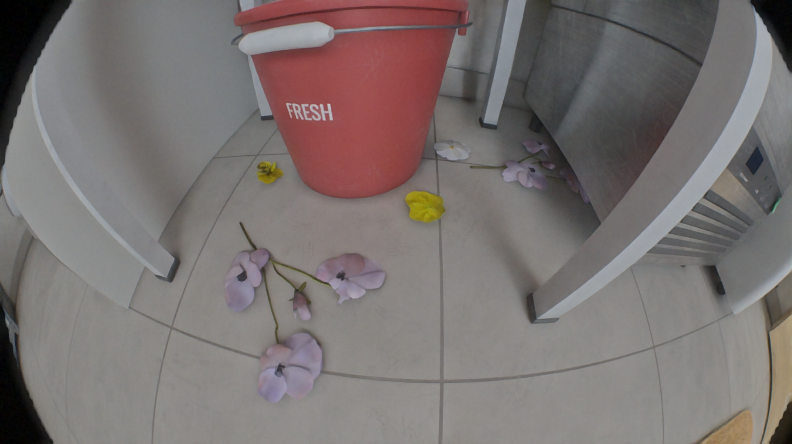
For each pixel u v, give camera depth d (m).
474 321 0.249
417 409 0.193
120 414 0.105
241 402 0.173
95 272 0.138
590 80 0.254
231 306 0.220
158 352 0.177
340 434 0.172
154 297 0.215
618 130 0.219
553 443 0.167
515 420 0.186
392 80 0.199
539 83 0.406
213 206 0.314
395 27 0.141
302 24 0.123
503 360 0.224
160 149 0.246
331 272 0.255
